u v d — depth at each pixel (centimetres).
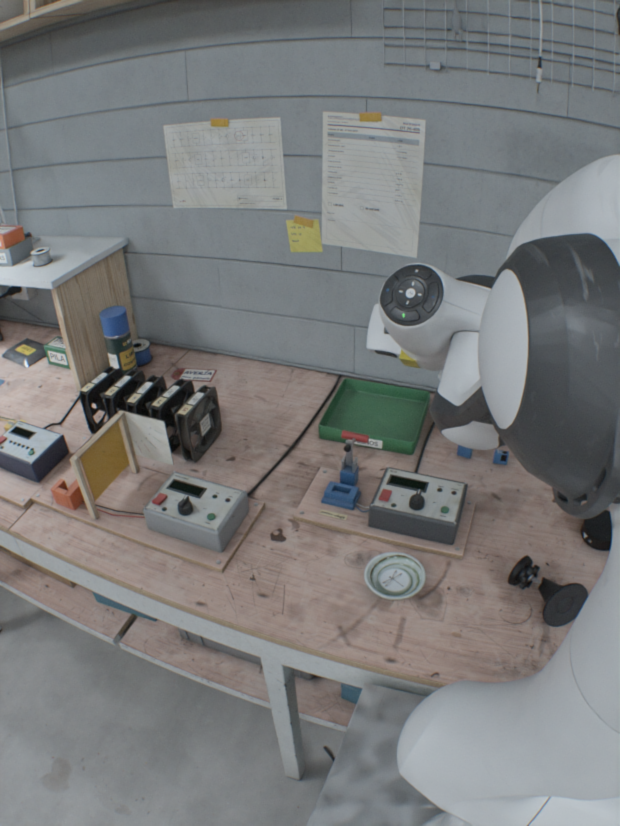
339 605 85.3
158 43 108.8
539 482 105.8
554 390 19.3
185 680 152.3
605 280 18.7
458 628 80.2
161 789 122.0
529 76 88.0
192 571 91.6
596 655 20.8
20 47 119.2
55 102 126.0
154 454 106.7
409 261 118.8
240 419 126.5
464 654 76.2
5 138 137.8
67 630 165.2
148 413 117.1
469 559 91.4
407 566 89.8
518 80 89.3
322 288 130.1
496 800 28.7
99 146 129.4
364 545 95.5
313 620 83.1
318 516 100.0
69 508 102.0
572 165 94.4
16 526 99.3
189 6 101.4
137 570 91.6
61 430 122.8
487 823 30.5
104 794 118.8
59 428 123.5
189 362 147.7
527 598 83.5
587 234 21.2
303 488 107.8
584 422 18.9
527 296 20.1
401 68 96.3
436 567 90.6
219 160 121.0
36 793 115.6
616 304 18.3
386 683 78.1
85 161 133.6
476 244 111.1
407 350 65.4
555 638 76.5
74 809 113.4
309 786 124.0
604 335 18.3
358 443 117.0
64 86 122.5
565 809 27.7
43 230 151.4
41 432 113.9
